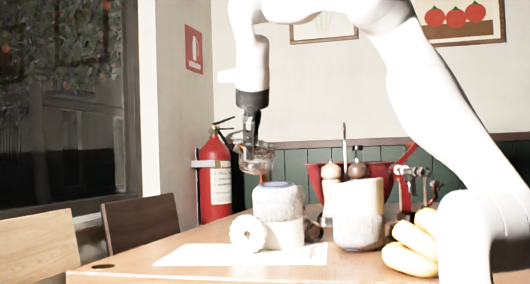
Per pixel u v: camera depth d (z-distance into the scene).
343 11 0.836
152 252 1.046
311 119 2.654
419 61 0.706
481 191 0.574
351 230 0.965
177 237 1.237
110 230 1.621
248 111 1.150
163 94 2.220
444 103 0.658
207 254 1.000
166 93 2.248
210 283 0.813
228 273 0.836
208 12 2.763
